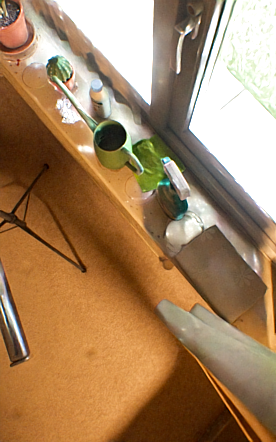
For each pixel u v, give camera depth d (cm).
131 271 182.6
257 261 103.6
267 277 102.7
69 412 171.5
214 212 106.2
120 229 186.4
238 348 39.2
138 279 181.9
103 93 100.4
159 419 170.4
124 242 185.2
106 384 173.4
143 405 171.6
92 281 182.0
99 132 102.9
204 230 105.3
